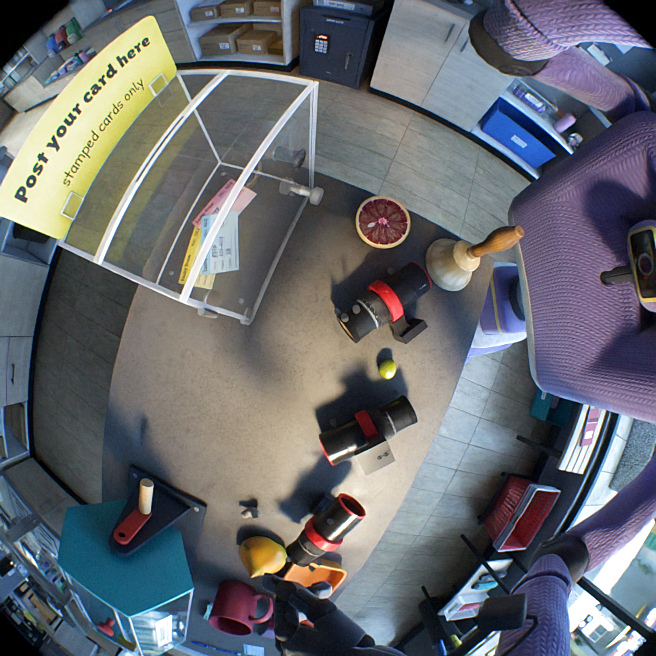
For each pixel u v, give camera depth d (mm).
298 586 138
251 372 346
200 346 339
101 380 1134
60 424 1086
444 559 1352
